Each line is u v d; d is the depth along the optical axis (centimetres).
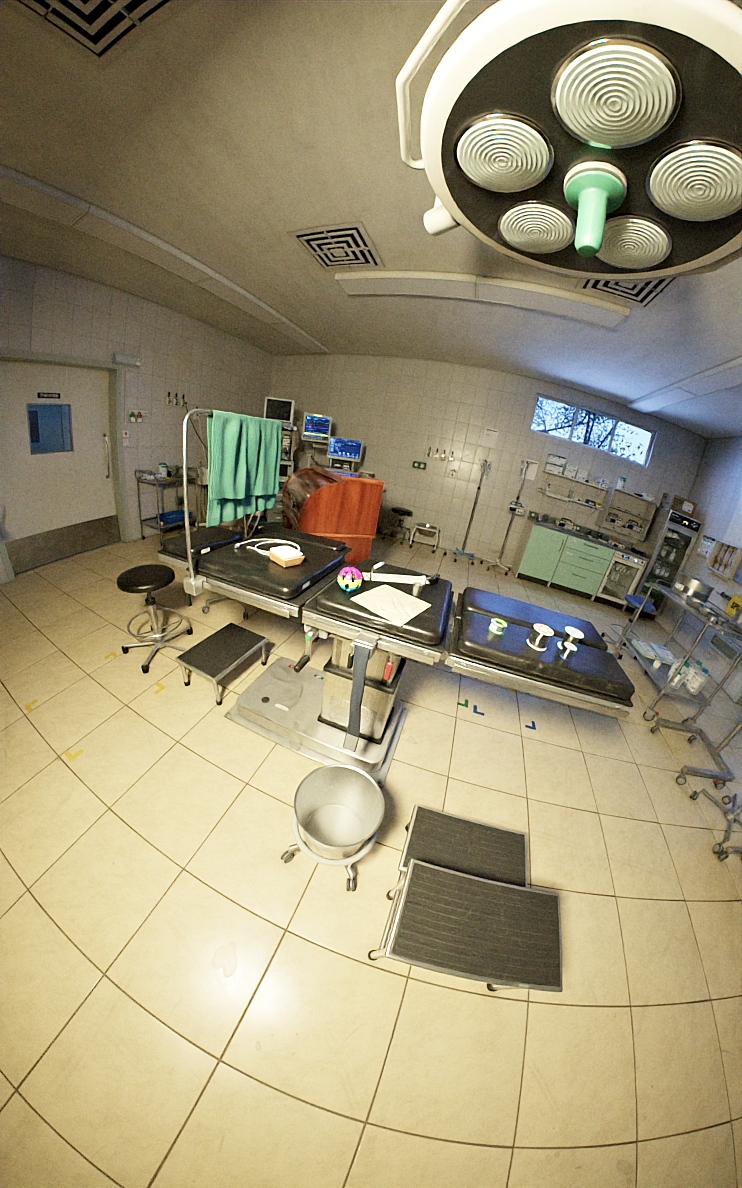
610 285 125.0
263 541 136.4
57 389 190.8
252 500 124.9
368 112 50.7
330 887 81.5
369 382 432.2
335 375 441.9
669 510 318.4
